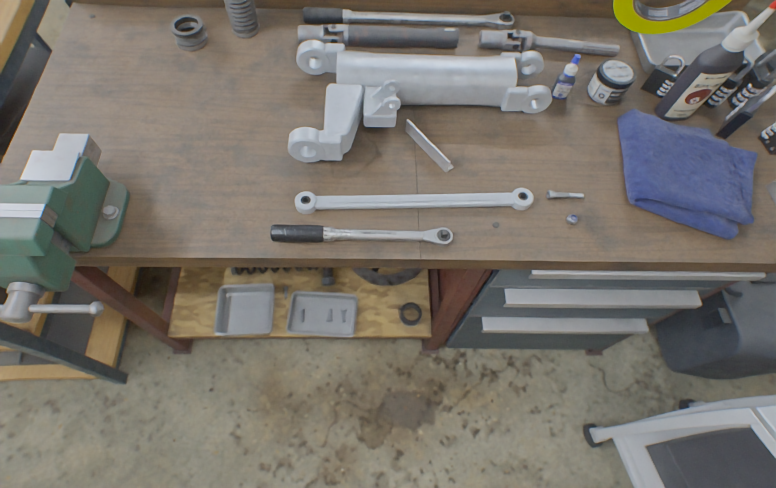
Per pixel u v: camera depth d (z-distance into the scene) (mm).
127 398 1492
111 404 1482
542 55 1016
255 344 1583
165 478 1391
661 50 1032
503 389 1541
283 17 1046
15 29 1041
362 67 863
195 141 879
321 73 950
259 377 1534
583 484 1419
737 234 823
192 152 867
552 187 857
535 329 1171
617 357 1603
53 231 630
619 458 1456
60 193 644
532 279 948
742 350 1267
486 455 1449
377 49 1008
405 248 789
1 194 620
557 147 900
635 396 1544
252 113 915
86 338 1454
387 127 911
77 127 886
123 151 863
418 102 910
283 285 1474
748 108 871
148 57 976
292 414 1485
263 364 1554
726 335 1308
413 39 988
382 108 822
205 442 1440
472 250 792
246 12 963
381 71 863
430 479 1413
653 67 978
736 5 1068
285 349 1578
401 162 873
